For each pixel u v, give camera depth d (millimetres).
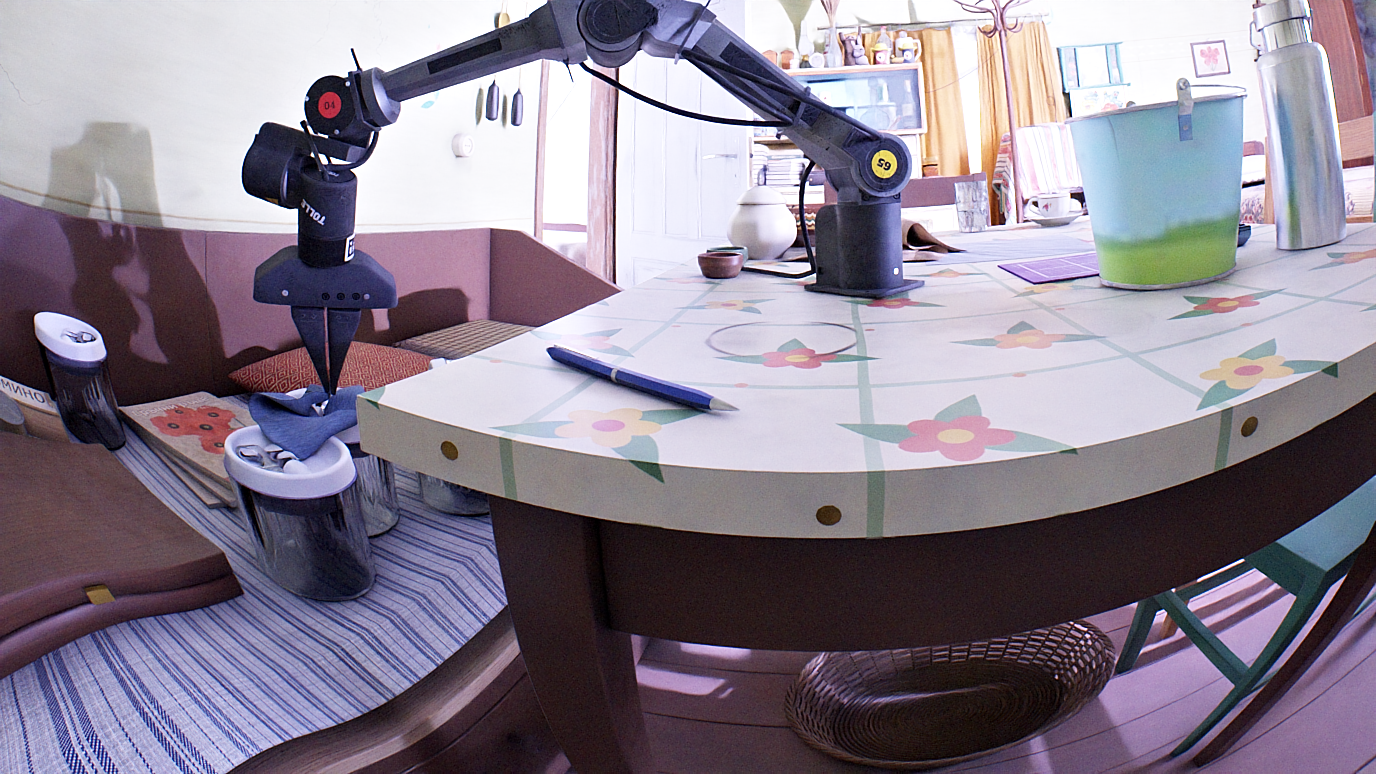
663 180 2473
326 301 416
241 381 568
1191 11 3358
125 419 304
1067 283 451
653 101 537
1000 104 3288
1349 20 2571
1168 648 352
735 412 230
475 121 1579
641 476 175
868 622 182
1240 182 371
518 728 226
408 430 187
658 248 2394
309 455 328
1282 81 403
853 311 438
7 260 217
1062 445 163
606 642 185
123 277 454
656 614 193
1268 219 906
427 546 376
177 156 647
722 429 210
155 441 298
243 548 229
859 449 186
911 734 342
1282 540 228
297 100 942
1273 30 425
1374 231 317
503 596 356
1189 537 168
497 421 198
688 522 167
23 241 270
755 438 201
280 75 905
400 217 1204
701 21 544
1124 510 183
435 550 373
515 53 501
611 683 170
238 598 144
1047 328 323
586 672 168
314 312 411
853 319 410
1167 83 3246
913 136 3093
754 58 549
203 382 537
